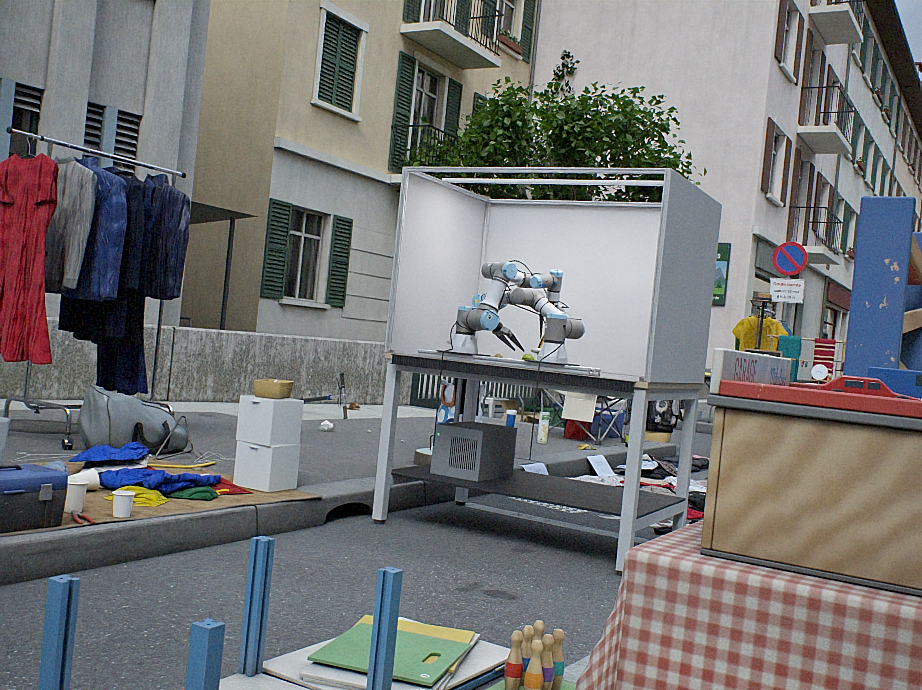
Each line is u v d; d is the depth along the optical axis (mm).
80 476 3819
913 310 1199
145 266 5360
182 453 4972
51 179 4730
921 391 831
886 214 1080
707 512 718
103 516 3434
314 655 2359
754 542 701
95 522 3309
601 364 4851
